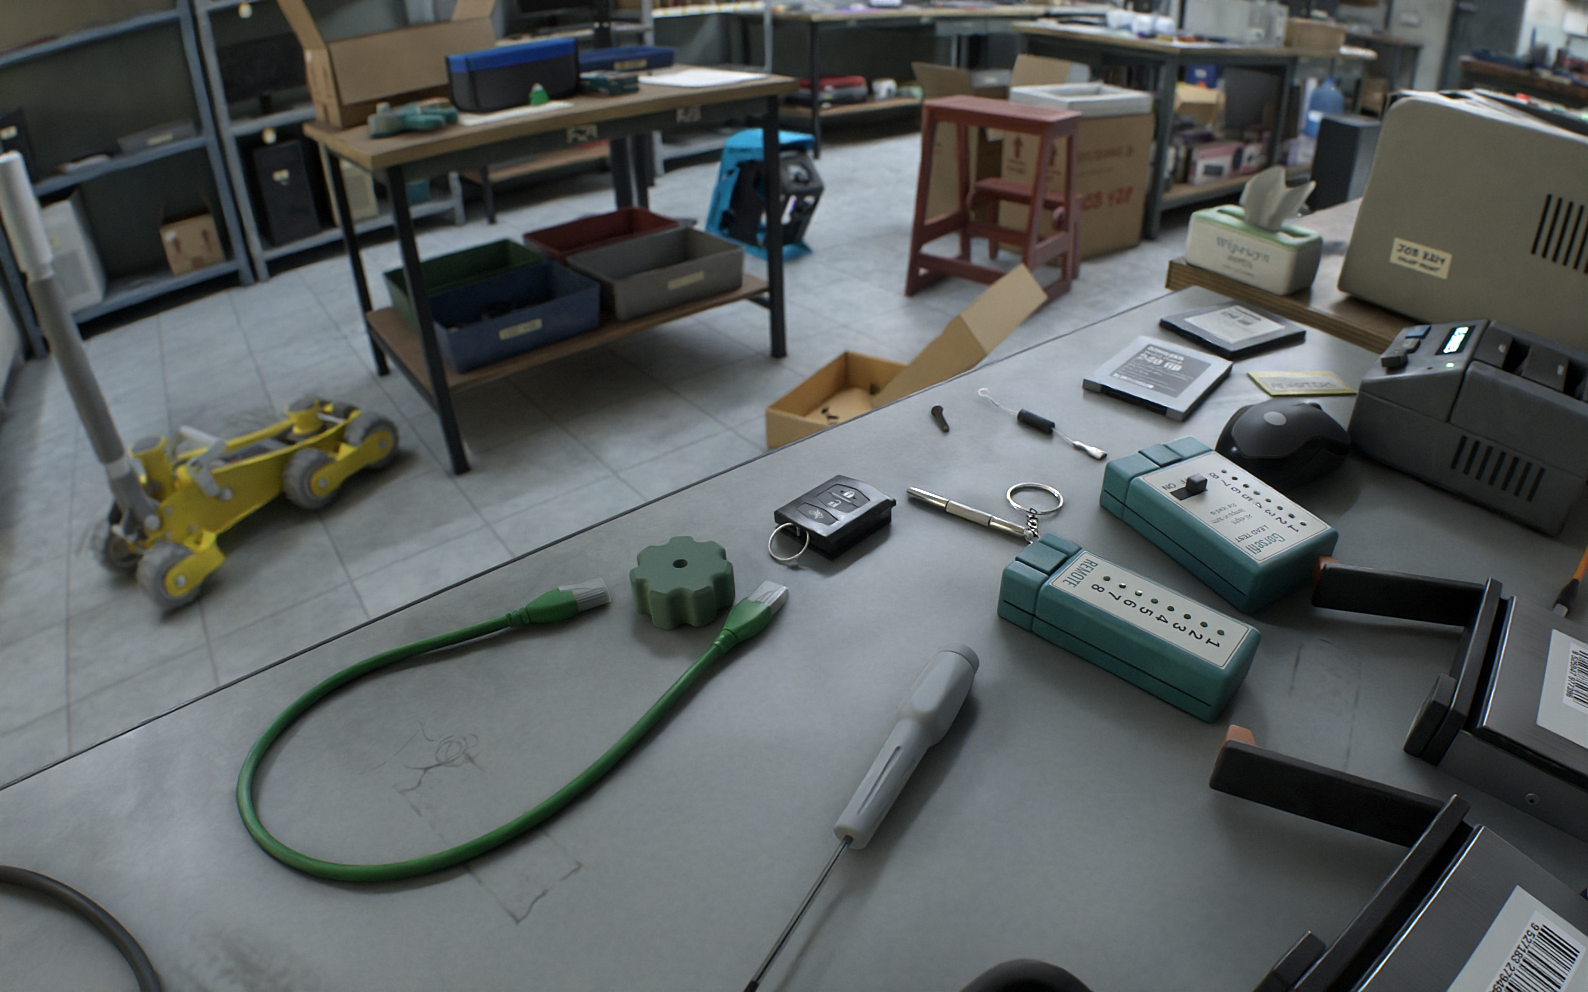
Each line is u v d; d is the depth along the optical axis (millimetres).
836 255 3103
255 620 1490
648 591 367
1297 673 344
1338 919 249
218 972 230
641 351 2433
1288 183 4370
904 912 263
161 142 2716
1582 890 242
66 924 234
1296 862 269
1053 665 353
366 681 344
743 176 2999
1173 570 403
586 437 2036
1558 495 401
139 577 1445
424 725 325
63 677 1333
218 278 3270
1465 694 289
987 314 1652
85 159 2545
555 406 2169
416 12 3424
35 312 2888
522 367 1932
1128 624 333
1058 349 609
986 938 254
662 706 329
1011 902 264
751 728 328
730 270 2226
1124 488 425
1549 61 1822
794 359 2372
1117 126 2861
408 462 1957
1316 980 205
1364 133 3569
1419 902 230
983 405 539
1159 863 273
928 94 3143
